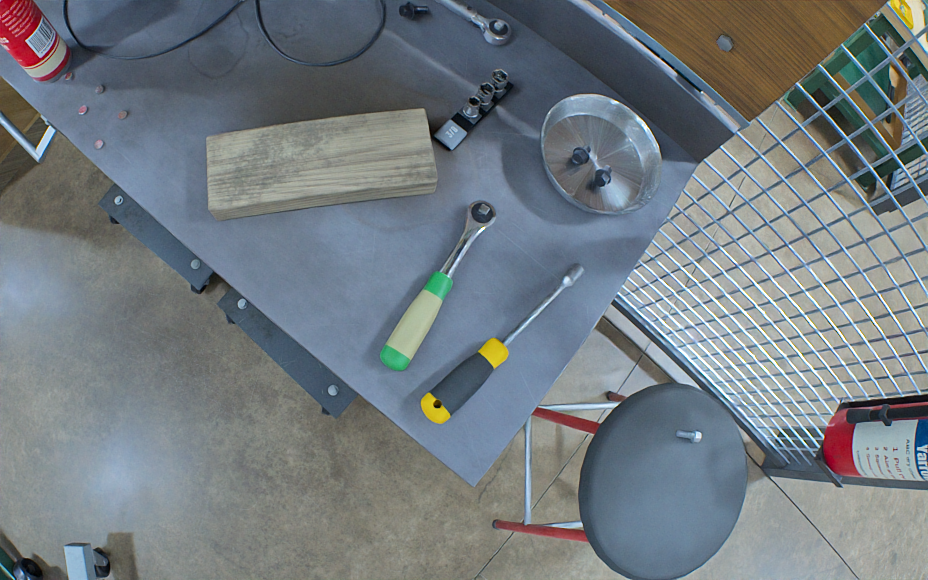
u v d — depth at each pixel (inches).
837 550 53.30
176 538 53.57
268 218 23.58
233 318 52.66
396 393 22.63
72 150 59.45
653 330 52.30
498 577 53.40
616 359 56.62
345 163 22.36
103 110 24.35
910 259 59.29
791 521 54.02
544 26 24.24
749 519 54.13
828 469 30.98
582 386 56.20
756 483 54.73
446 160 24.04
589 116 23.99
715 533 30.47
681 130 23.39
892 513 53.82
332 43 24.87
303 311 23.04
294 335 22.90
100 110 24.35
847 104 53.98
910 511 53.76
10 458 54.30
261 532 53.84
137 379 55.81
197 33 24.76
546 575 53.43
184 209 23.62
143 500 54.06
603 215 23.80
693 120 22.22
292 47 24.83
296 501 54.34
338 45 24.86
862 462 27.35
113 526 53.58
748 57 16.86
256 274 23.24
